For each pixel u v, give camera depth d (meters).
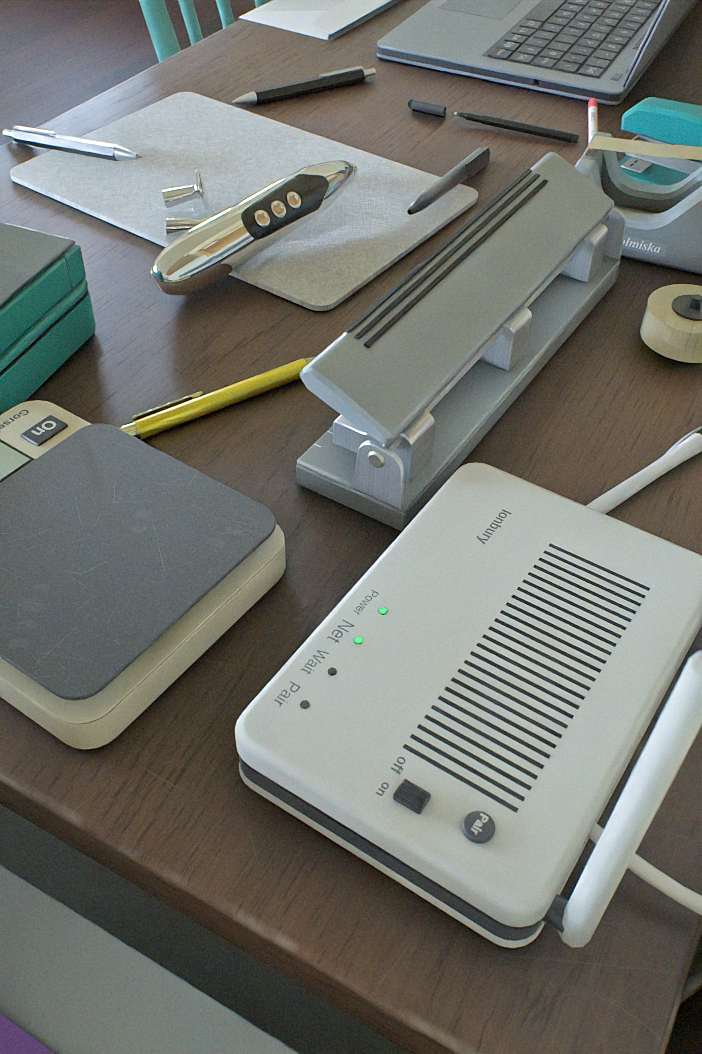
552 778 0.343
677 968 0.332
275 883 0.350
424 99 0.831
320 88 0.836
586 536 0.426
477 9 0.949
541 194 0.572
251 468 0.503
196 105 0.802
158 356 0.569
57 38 2.902
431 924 0.341
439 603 0.398
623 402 0.548
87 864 0.461
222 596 0.415
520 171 0.742
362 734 0.354
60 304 0.544
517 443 0.521
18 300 0.512
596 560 0.416
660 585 0.407
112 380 0.552
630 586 0.406
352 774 0.342
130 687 0.382
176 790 0.375
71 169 0.719
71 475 0.450
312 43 0.914
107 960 0.350
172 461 0.458
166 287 0.593
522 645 0.383
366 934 0.338
